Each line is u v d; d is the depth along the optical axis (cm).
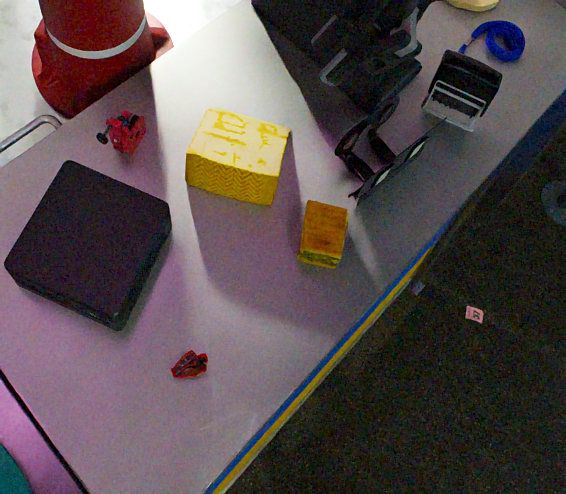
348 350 144.0
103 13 69.1
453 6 84.9
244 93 74.0
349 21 57.6
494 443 151.1
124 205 61.1
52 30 73.4
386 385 153.9
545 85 80.8
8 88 81.7
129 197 61.6
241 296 63.0
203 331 60.9
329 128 73.4
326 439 146.4
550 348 163.8
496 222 178.6
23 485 51.9
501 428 152.9
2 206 63.9
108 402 56.9
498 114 77.7
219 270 63.9
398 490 143.6
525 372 160.0
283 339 61.6
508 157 110.9
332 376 153.1
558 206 183.1
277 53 77.3
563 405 157.5
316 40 58.6
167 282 62.6
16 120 79.8
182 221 65.8
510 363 160.6
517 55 81.1
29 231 58.7
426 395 154.1
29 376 57.0
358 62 53.1
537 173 188.1
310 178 70.1
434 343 160.3
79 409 56.4
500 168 114.0
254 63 76.2
